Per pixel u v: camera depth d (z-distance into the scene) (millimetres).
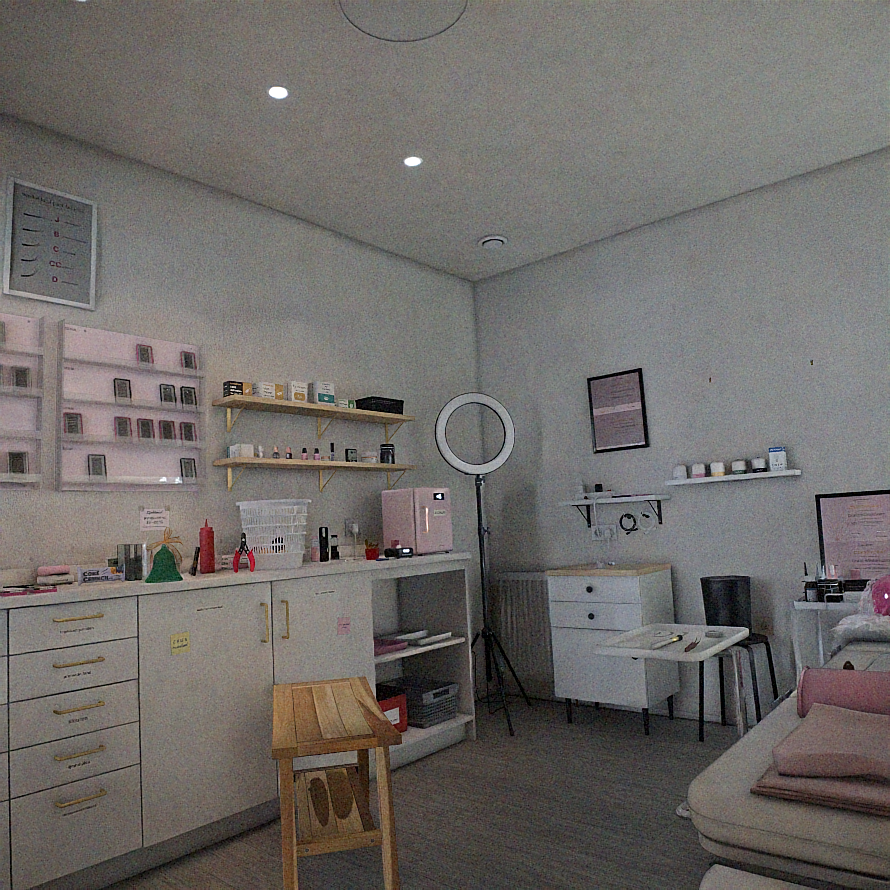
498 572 4125
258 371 3155
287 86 2390
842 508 3015
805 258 3188
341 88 2421
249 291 3167
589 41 2236
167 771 2124
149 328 2773
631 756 2928
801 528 3137
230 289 3089
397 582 3659
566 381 4005
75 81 2277
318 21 2082
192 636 2247
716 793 931
